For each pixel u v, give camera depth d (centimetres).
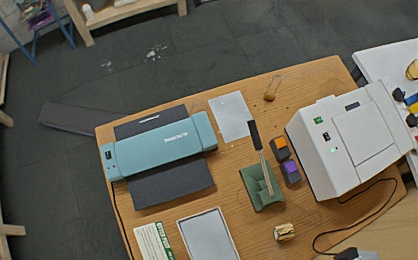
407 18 230.5
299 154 72.7
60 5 184.4
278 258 64.4
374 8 228.9
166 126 73.3
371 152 60.7
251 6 214.2
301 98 83.2
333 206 69.9
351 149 61.0
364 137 62.3
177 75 184.3
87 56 191.4
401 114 72.8
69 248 136.7
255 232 67.4
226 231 67.2
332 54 196.6
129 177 69.6
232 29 202.2
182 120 74.3
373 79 81.7
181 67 187.0
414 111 75.8
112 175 65.8
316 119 63.5
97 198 150.6
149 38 197.6
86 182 154.1
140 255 64.2
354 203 70.0
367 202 70.0
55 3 179.4
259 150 62.9
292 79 85.9
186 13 208.8
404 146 61.4
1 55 176.6
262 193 65.5
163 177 69.9
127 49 193.4
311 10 216.7
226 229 67.3
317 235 66.2
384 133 62.9
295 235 66.9
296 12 214.0
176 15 207.8
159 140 69.8
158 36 198.4
